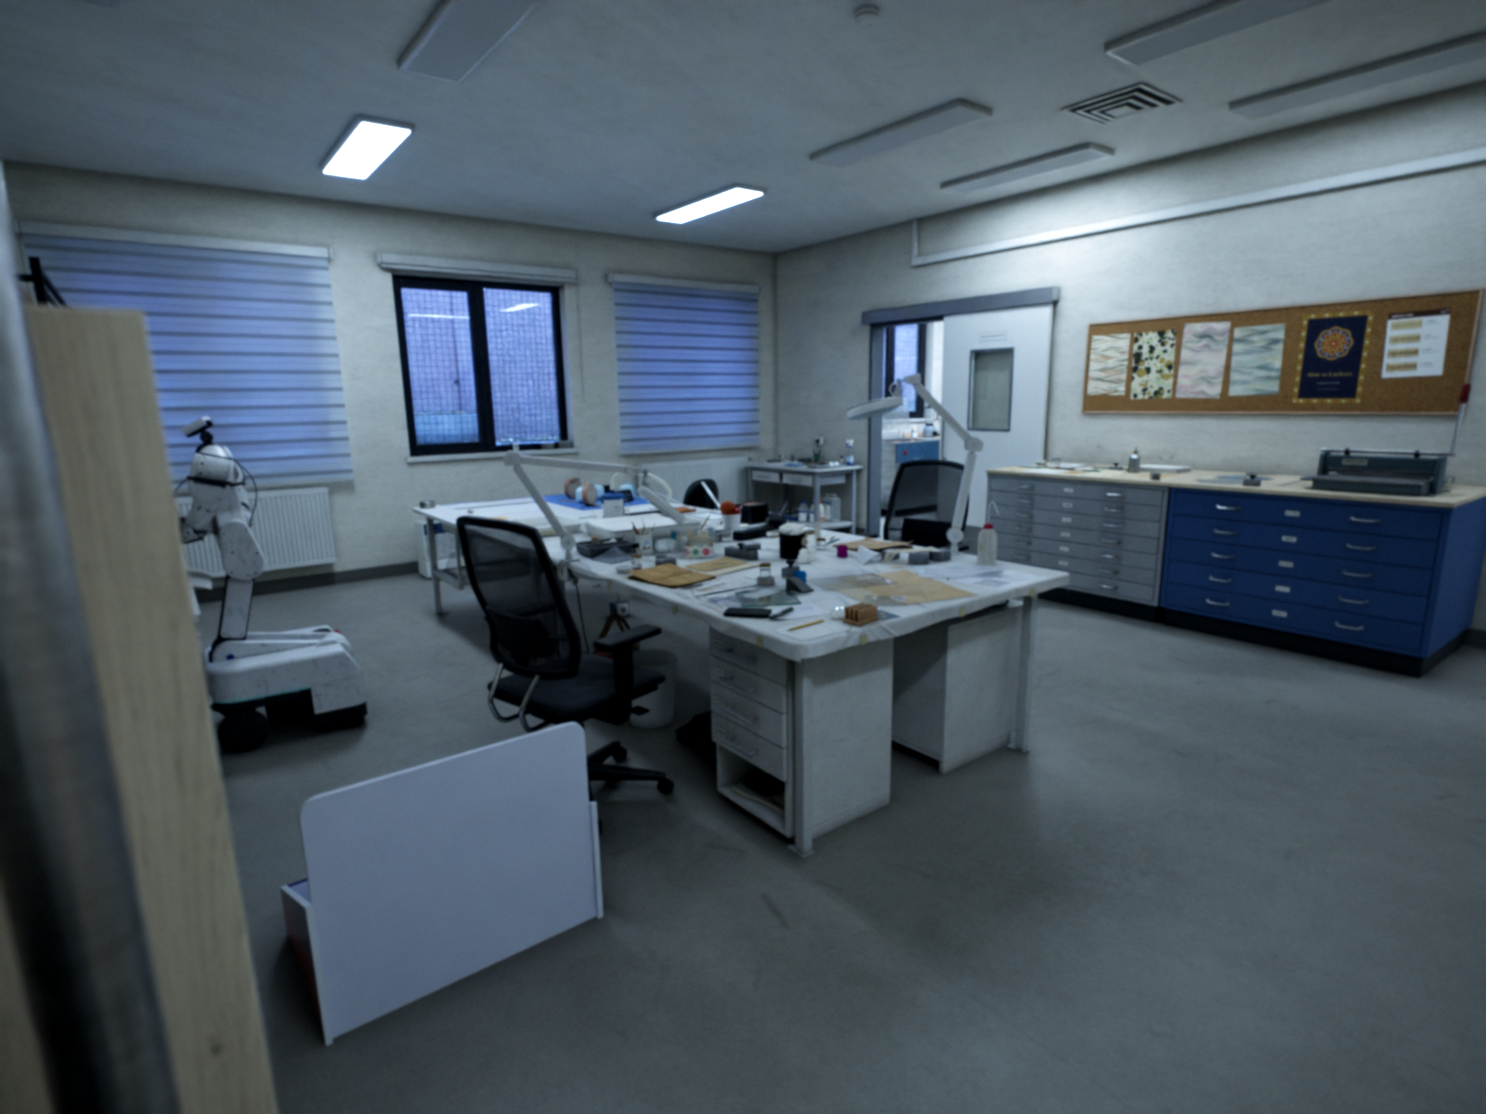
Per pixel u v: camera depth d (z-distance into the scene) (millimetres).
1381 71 3856
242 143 4718
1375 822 2655
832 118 4474
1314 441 4897
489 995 1951
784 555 3426
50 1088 327
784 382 8809
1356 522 4040
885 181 5811
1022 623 3132
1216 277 5208
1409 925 2145
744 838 2627
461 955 1999
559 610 2447
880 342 7746
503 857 2031
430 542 5381
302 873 2475
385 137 4550
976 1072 1705
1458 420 3934
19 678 293
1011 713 3272
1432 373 4399
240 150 4846
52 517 299
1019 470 5645
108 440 437
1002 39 3514
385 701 3896
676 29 3363
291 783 3067
